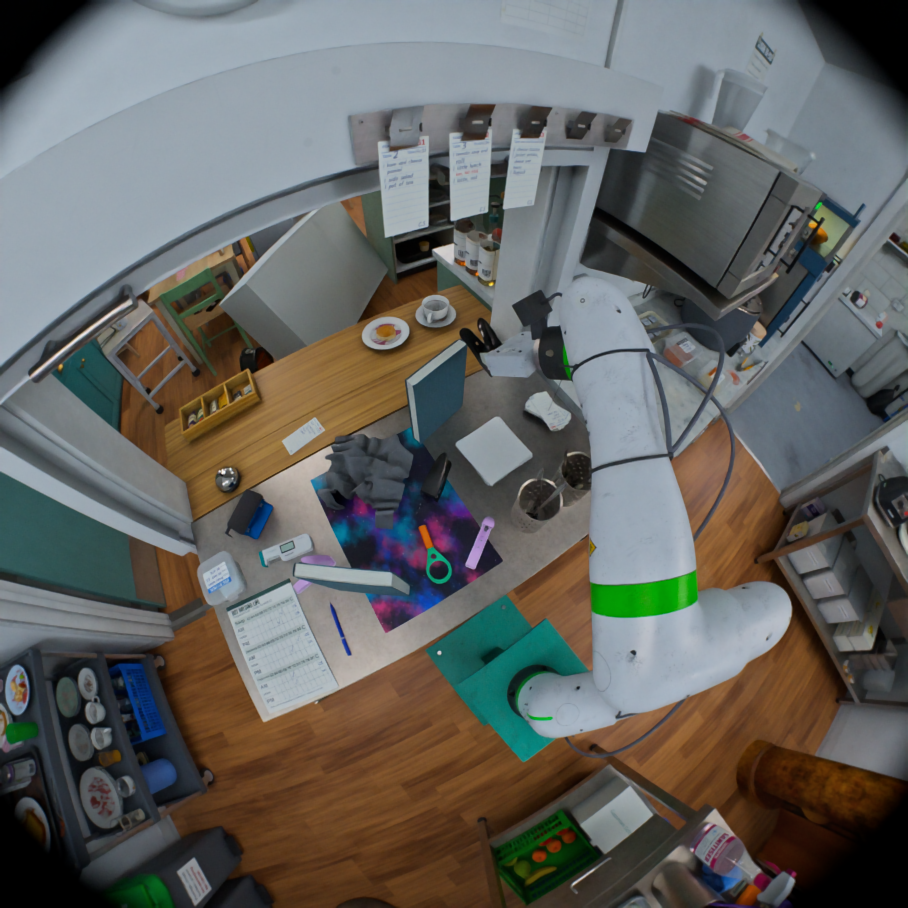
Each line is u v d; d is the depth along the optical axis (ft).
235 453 3.106
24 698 1.514
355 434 3.230
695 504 5.989
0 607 1.537
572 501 2.774
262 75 0.535
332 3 0.622
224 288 6.897
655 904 1.028
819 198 1.335
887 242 5.027
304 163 0.852
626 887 1.180
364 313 8.364
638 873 1.258
